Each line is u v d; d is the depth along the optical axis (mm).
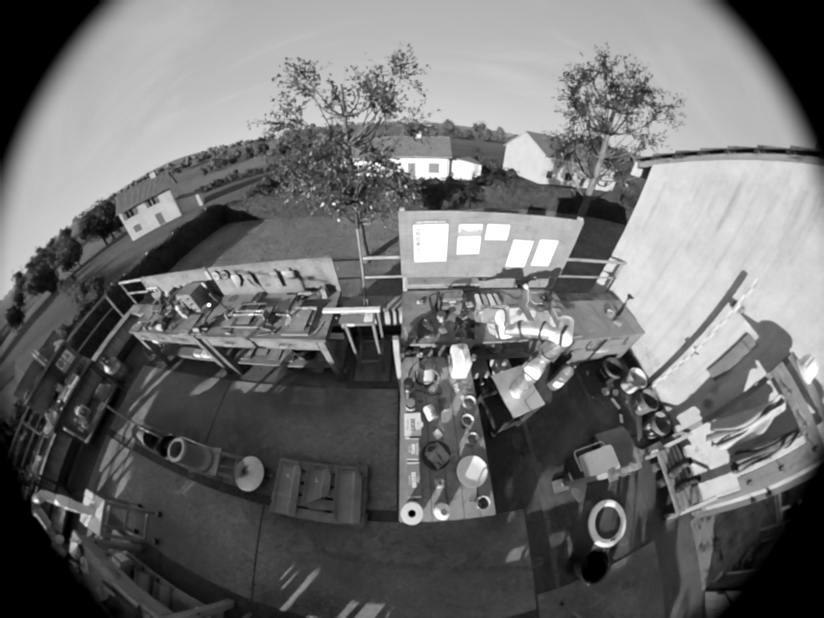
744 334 867
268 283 2182
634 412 1930
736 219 865
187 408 1973
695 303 1449
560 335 1087
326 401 2233
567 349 2167
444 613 858
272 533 1244
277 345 1912
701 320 1373
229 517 1254
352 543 1281
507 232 1823
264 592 836
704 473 960
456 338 1839
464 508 1027
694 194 1283
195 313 2046
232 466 1494
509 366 2452
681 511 860
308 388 2335
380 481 1680
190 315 1996
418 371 1562
